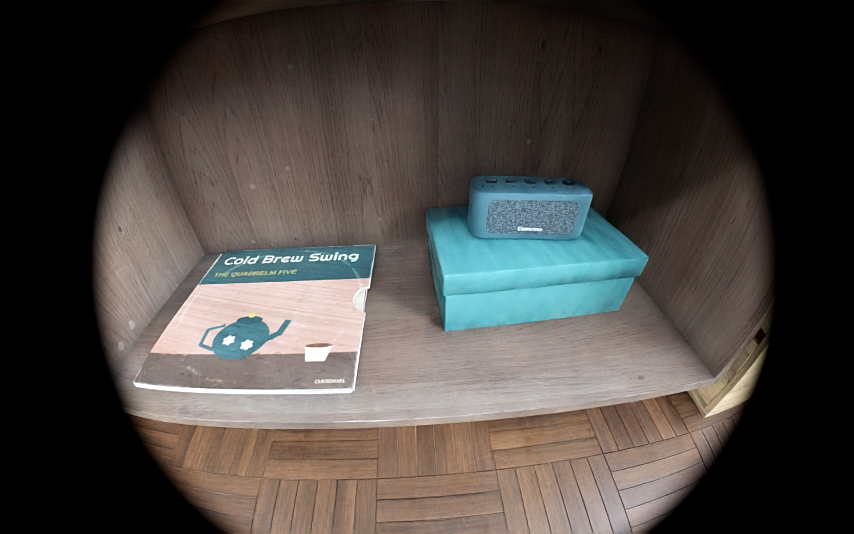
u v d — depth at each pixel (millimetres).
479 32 410
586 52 430
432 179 543
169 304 474
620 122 499
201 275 540
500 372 383
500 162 533
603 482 342
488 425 412
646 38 414
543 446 386
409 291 508
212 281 505
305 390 347
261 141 478
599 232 456
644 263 409
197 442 372
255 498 324
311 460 369
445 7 388
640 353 401
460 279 376
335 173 523
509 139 509
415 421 338
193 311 444
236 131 464
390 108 467
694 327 401
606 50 428
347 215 573
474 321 433
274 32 386
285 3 328
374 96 454
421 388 365
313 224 579
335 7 377
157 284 462
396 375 379
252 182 519
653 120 458
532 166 541
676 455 357
